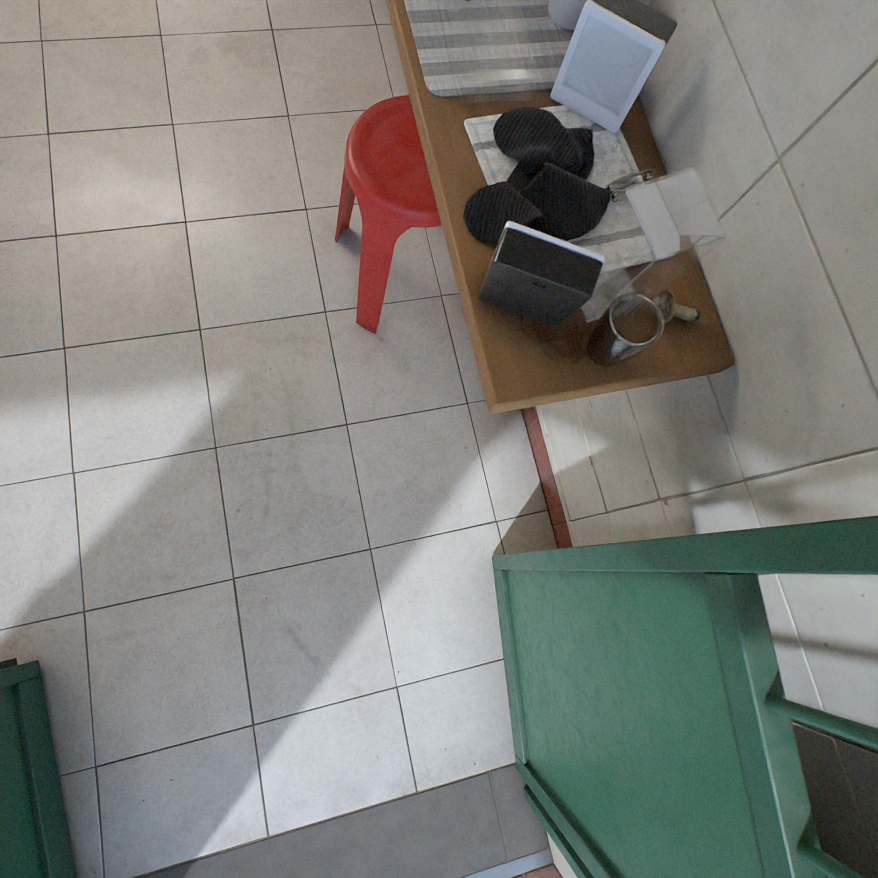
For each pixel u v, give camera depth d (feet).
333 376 4.616
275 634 4.064
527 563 3.371
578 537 4.038
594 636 2.507
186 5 5.358
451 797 3.950
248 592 4.111
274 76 5.286
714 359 2.101
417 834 3.864
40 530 4.031
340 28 5.533
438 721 4.063
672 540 1.737
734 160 1.950
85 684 3.825
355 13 5.606
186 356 4.495
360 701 4.028
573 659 2.796
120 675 3.868
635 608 2.095
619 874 2.407
